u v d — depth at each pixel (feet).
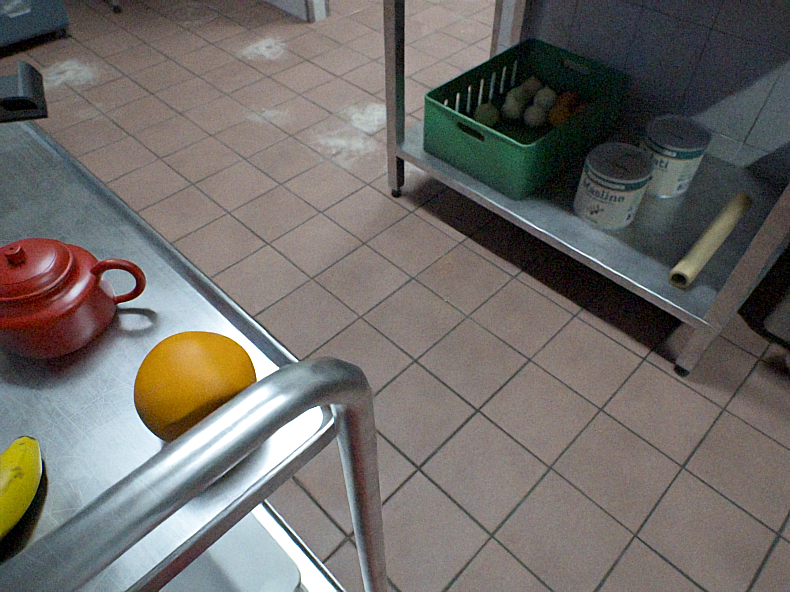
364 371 4.634
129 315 1.422
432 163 5.396
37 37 8.432
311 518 3.854
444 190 6.196
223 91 7.504
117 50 8.201
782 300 4.589
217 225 5.786
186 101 7.329
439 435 4.267
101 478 1.146
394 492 3.980
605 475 4.069
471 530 3.810
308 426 1.223
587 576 3.634
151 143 6.715
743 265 3.700
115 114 7.110
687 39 5.178
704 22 5.008
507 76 5.945
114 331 1.389
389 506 3.911
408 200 6.069
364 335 4.876
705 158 5.468
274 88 7.567
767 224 3.448
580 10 5.722
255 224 5.804
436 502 3.931
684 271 4.256
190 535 1.074
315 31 8.687
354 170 6.409
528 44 5.901
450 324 4.967
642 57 5.544
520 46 5.822
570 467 4.106
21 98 0.751
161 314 1.425
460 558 3.695
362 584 3.589
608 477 4.060
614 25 5.567
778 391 4.542
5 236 1.605
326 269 5.397
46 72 7.769
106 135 6.815
